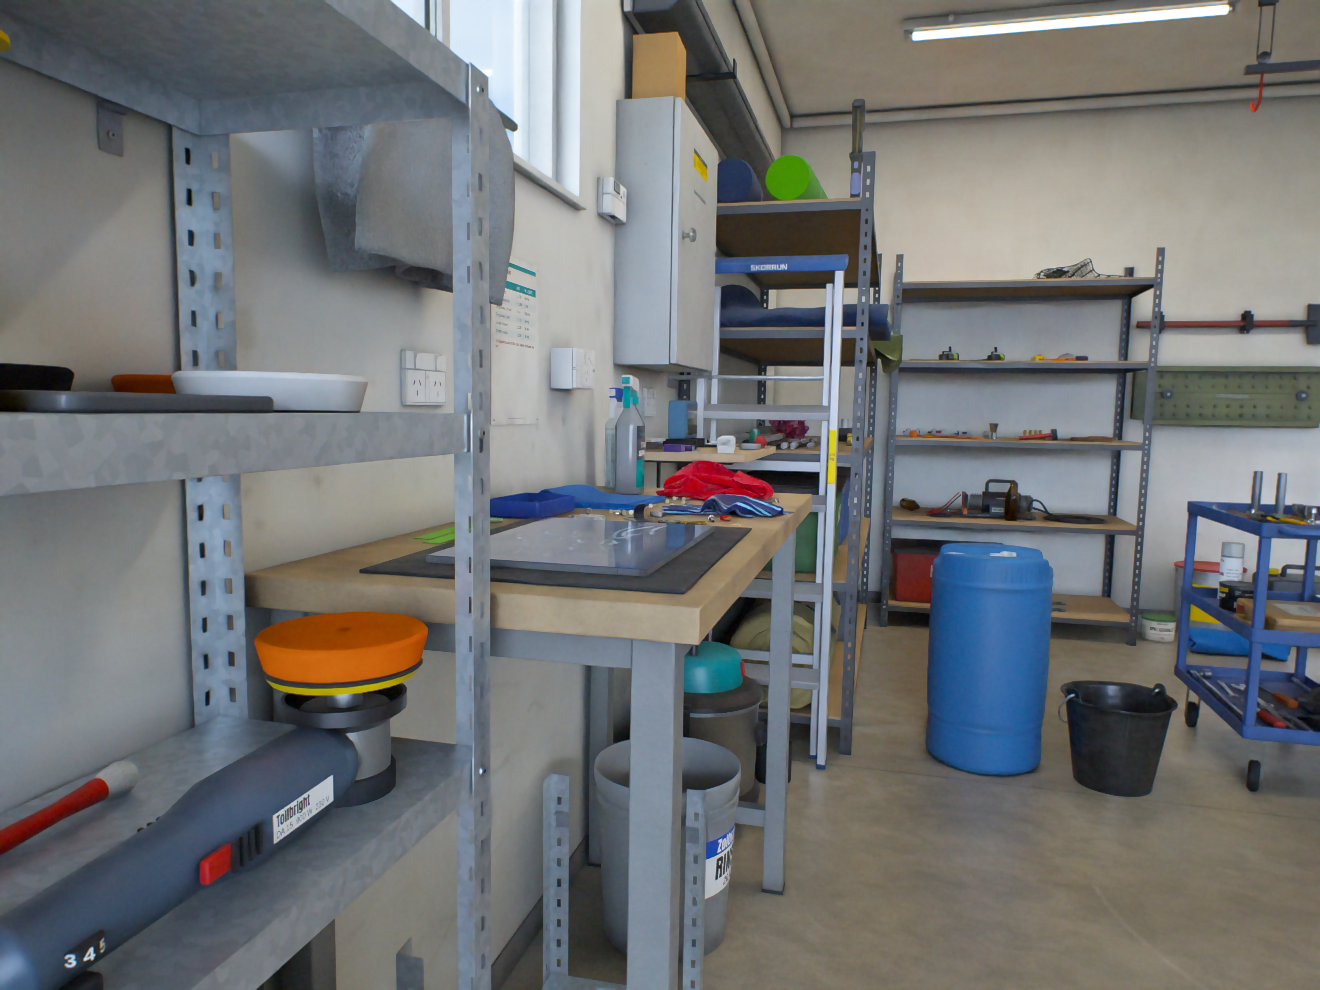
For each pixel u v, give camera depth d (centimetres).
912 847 223.9
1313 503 450.9
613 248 215.0
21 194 69.9
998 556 267.3
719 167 279.0
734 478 184.3
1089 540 479.3
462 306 81.2
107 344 78.1
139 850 52.3
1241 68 415.6
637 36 215.7
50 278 72.6
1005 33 381.7
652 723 88.0
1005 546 287.1
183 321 85.5
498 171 127.1
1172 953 181.4
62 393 44.1
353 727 70.4
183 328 85.5
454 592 88.9
